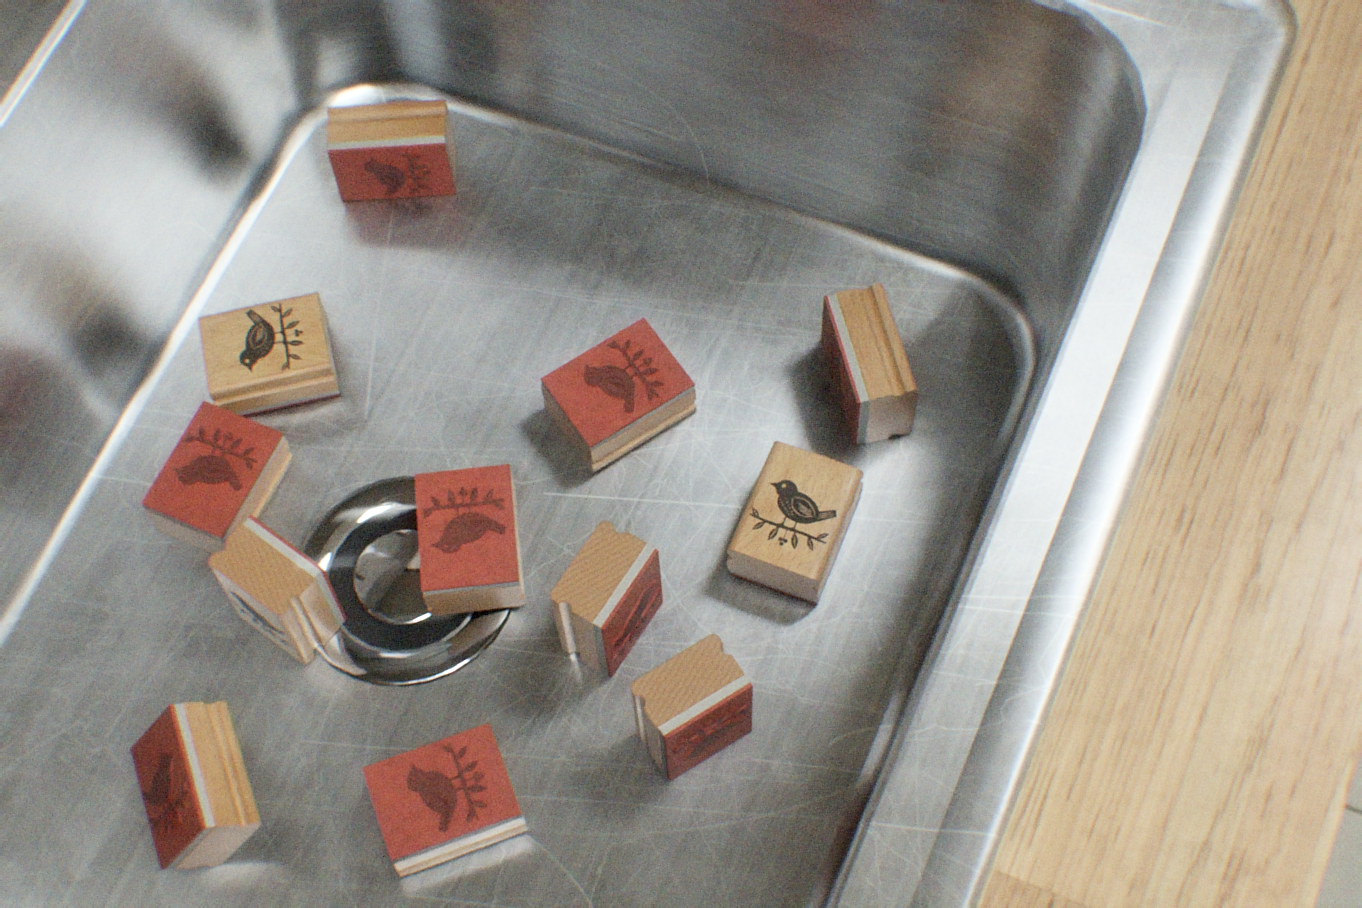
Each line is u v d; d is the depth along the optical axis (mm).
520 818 777
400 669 824
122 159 818
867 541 841
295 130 935
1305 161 711
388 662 825
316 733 815
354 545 849
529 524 850
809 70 827
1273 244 697
